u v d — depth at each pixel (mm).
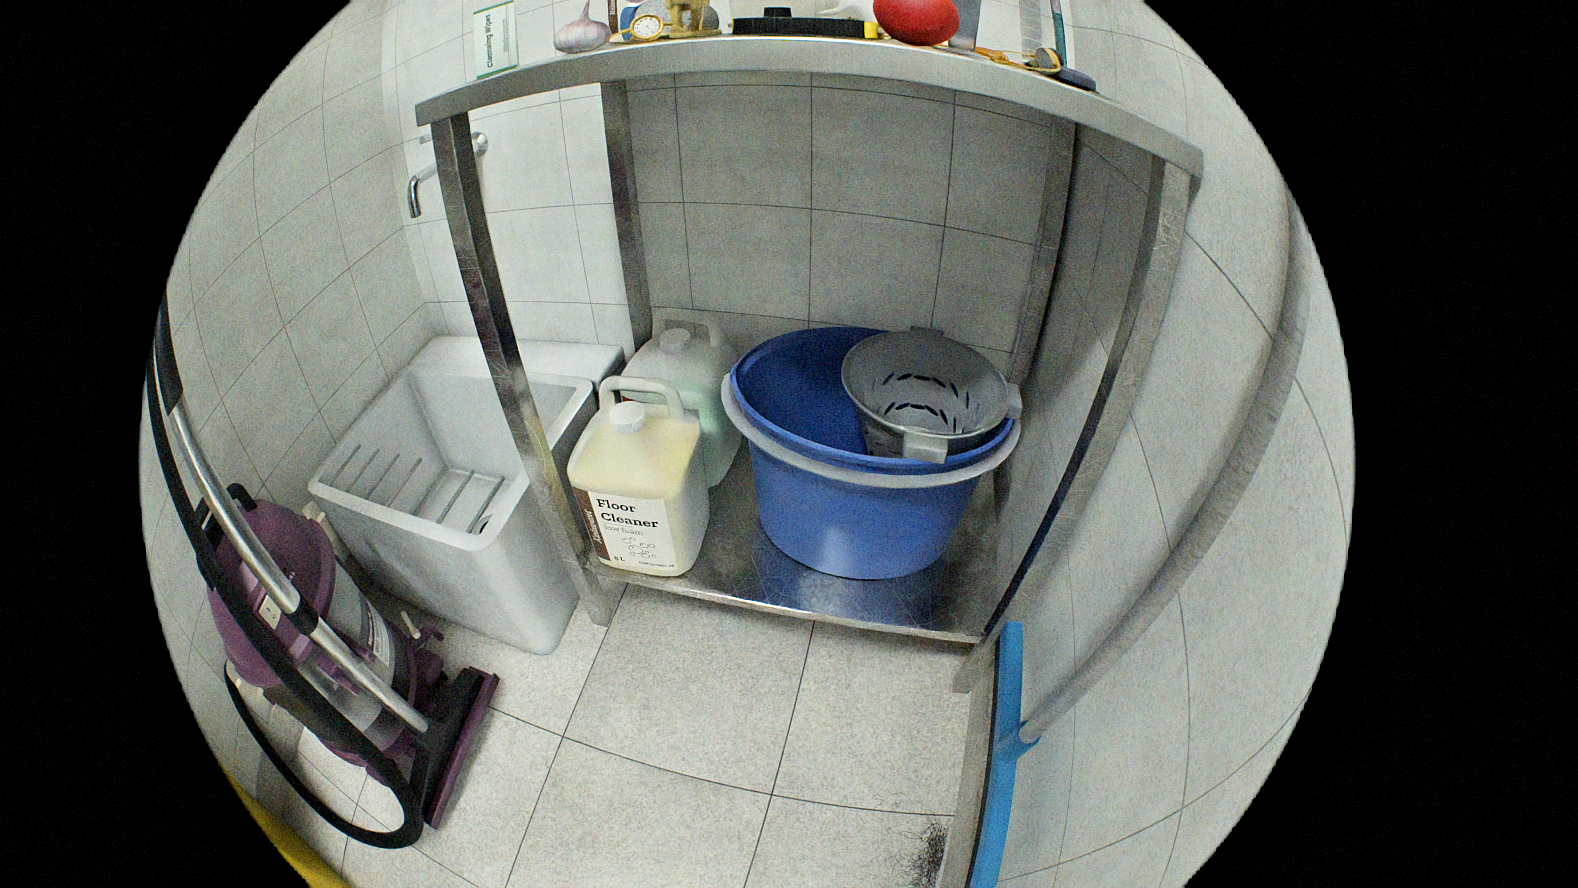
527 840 692
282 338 709
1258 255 199
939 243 784
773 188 791
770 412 881
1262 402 178
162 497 393
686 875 668
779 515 819
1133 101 351
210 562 378
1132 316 383
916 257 811
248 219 513
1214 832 122
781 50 310
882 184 744
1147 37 235
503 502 782
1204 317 302
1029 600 658
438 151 420
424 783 669
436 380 1050
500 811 724
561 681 913
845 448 977
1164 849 179
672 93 708
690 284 946
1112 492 482
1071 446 628
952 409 796
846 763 801
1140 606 303
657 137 766
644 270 919
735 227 853
